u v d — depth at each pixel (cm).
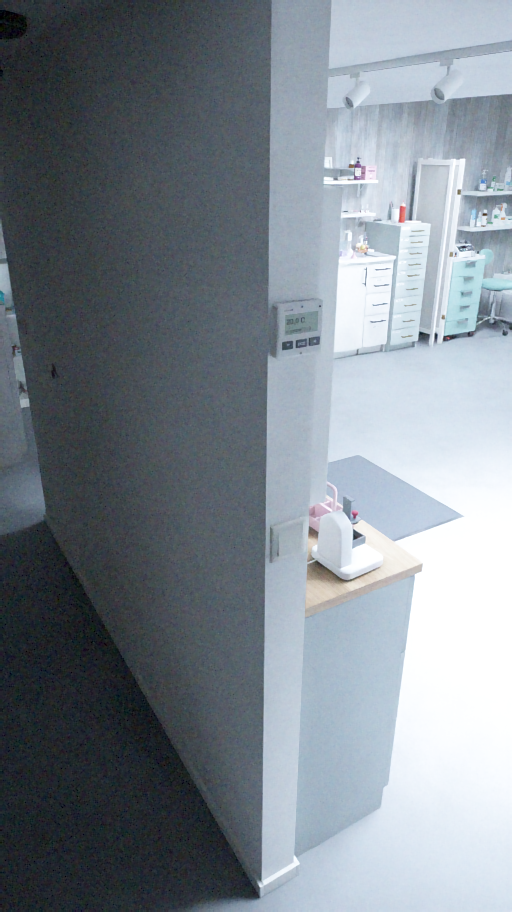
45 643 257.7
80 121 164.8
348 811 185.1
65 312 218.3
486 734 218.2
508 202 702.9
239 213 107.5
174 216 129.2
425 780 202.2
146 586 204.5
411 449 425.7
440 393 523.8
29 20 153.7
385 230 596.9
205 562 155.4
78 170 174.5
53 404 266.5
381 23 155.9
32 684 238.0
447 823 189.3
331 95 363.4
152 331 152.9
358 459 410.3
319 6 91.9
